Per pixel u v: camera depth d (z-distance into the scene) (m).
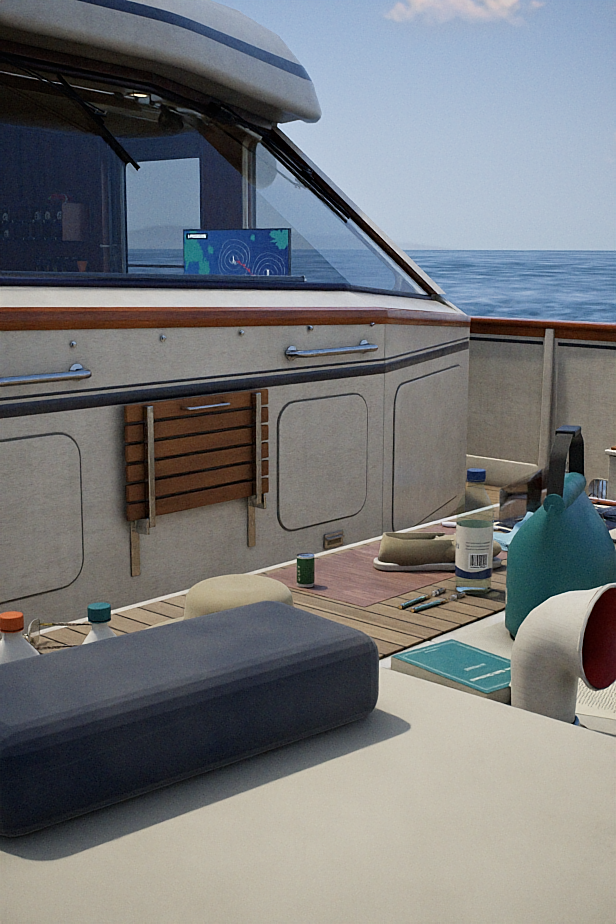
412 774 1.158
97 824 1.055
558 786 1.133
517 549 1.895
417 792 1.119
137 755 1.078
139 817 1.068
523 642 1.505
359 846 1.018
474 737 1.246
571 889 0.950
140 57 4.436
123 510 3.340
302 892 0.944
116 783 1.067
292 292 3.955
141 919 0.906
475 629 1.996
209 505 3.586
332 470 3.983
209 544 3.606
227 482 3.578
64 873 0.972
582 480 1.934
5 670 1.156
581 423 5.817
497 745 1.226
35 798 1.014
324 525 3.996
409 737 1.245
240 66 4.950
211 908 0.921
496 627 1.991
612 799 1.106
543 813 1.078
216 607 1.808
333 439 3.967
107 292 3.369
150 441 3.304
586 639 1.542
